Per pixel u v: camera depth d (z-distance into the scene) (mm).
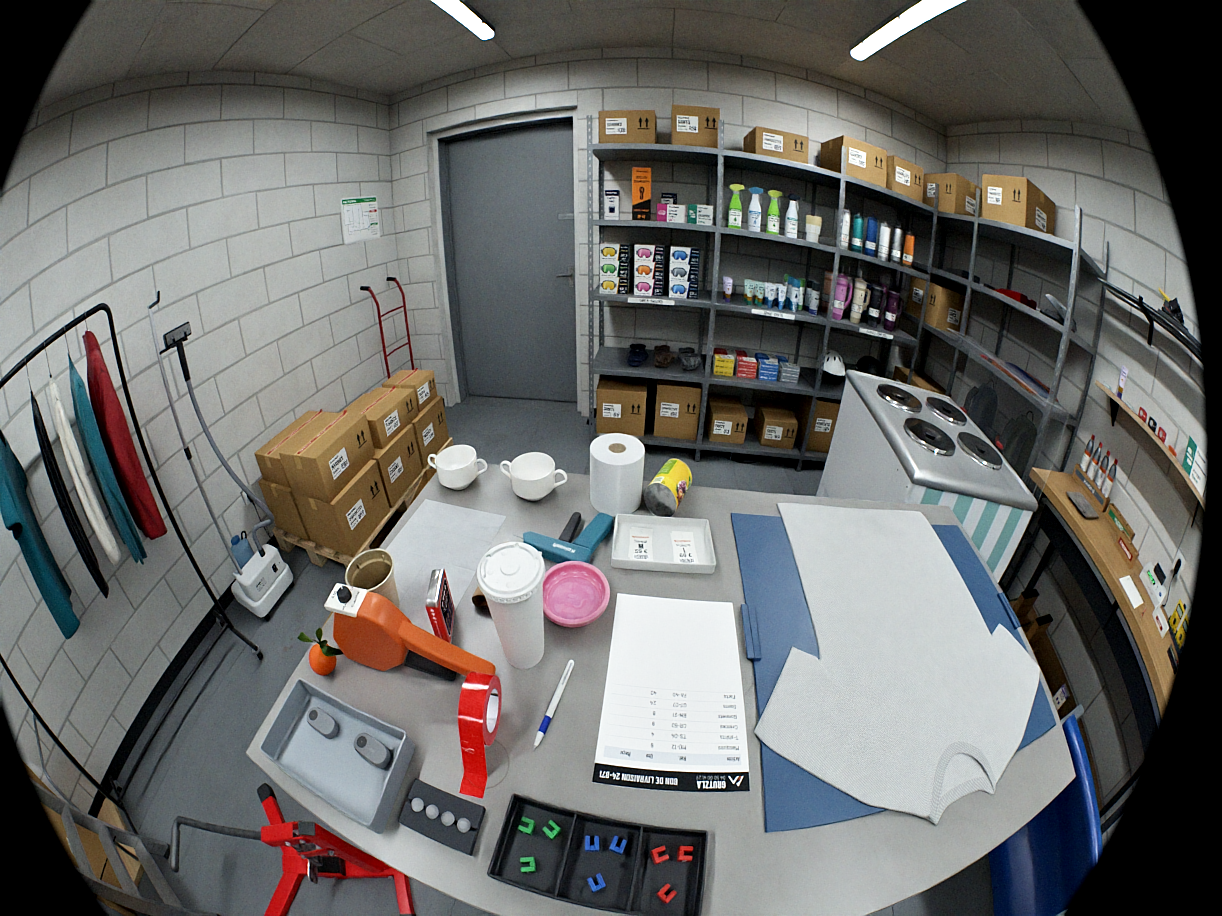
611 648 557
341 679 477
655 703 479
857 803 300
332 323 2322
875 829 264
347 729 410
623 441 830
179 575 1157
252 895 449
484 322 3351
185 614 1163
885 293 2105
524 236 2955
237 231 1375
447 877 280
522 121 2410
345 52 1392
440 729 440
